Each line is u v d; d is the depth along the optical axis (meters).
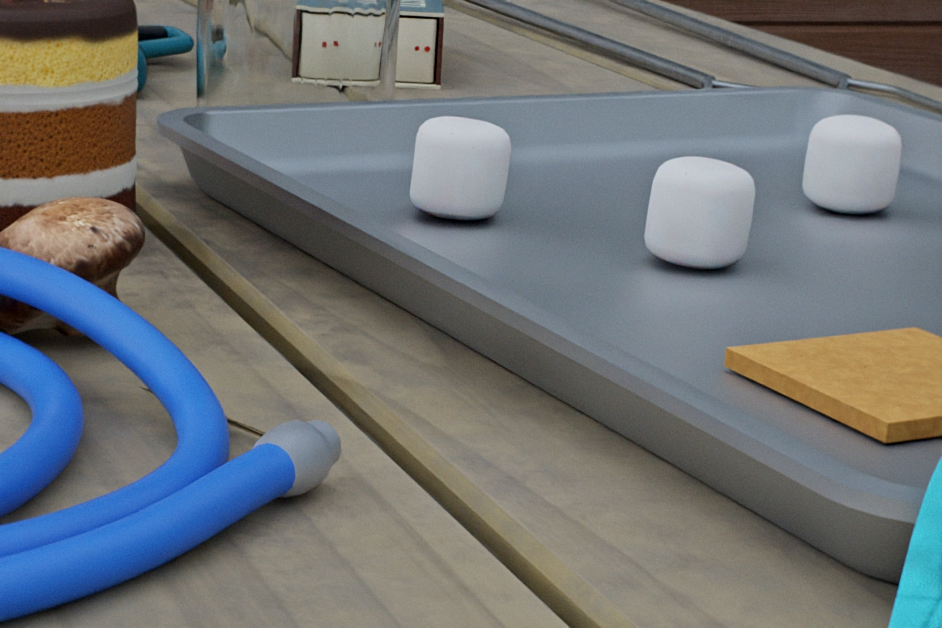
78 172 0.628
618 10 1.257
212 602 0.412
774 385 0.548
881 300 0.644
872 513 0.417
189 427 0.473
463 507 0.481
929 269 0.684
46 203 0.571
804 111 0.866
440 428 0.518
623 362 0.491
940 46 2.427
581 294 0.632
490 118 0.804
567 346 0.507
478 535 0.473
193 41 0.984
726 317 0.616
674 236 0.658
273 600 0.415
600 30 1.175
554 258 0.672
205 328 0.588
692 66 1.072
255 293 0.627
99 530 0.411
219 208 0.725
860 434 0.521
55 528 0.414
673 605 0.423
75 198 0.568
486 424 0.523
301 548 0.441
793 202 0.768
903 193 0.793
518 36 1.138
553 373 0.532
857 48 2.389
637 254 0.682
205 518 0.428
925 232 0.734
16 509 0.453
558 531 0.458
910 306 0.639
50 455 0.457
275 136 0.766
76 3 0.627
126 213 0.565
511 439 0.513
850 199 0.744
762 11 2.334
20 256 0.534
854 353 0.562
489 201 0.704
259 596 0.416
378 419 0.530
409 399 0.538
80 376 0.542
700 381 0.556
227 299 0.645
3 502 0.438
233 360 0.562
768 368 0.550
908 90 1.037
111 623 0.401
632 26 1.197
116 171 0.641
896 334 0.582
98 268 0.547
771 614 0.421
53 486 0.467
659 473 0.496
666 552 0.450
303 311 0.610
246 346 0.574
